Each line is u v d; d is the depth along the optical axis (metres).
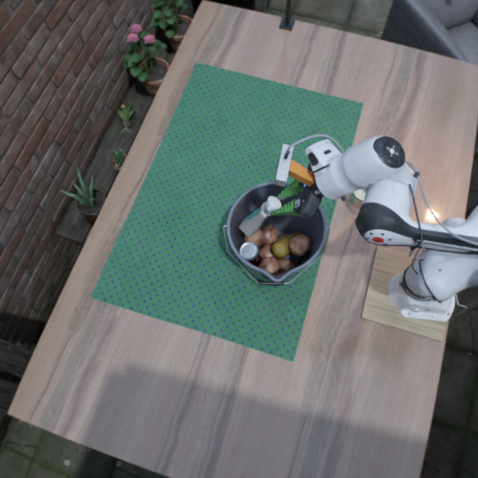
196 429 1.466
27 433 2.293
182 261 1.677
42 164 1.977
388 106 1.923
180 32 2.502
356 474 1.410
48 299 2.360
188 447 1.446
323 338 1.568
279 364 1.538
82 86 2.098
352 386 1.509
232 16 2.124
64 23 1.823
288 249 1.564
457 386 2.355
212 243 1.702
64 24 1.826
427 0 2.457
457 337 2.449
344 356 1.545
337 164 0.963
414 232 0.906
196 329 1.584
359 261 1.670
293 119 1.904
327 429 1.461
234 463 1.428
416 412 1.475
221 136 1.878
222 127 1.894
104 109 2.352
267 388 1.510
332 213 1.742
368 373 1.524
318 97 1.944
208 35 2.082
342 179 0.959
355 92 1.952
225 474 1.416
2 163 1.723
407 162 0.982
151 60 2.414
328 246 1.693
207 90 1.965
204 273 1.659
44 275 2.251
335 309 1.605
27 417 1.482
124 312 1.611
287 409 1.485
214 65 2.016
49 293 2.354
